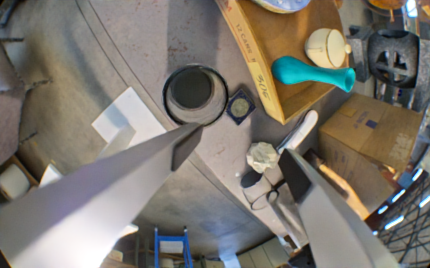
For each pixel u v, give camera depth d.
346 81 0.130
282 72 0.213
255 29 0.209
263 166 0.273
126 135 0.777
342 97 0.361
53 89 0.570
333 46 0.177
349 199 0.320
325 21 0.215
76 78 0.631
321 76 0.152
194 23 0.185
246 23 0.152
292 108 0.254
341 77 0.119
